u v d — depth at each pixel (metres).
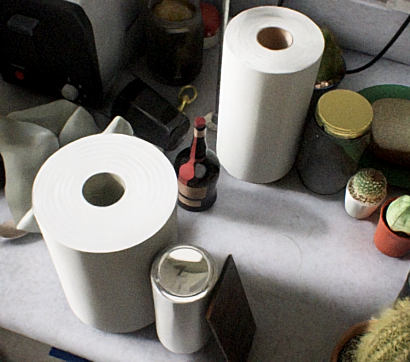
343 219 0.795
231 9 1.016
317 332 0.698
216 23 0.947
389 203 0.744
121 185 0.582
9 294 0.705
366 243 0.775
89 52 0.779
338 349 0.587
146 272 0.584
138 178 0.572
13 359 1.226
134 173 0.575
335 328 0.702
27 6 0.748
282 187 0.821
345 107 0.723
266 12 0.702
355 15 0.941
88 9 0.752
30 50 0.817
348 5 0.931
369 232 0.785
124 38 0.881
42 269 0.727
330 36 0.805
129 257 0.542
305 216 0.794
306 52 0.665
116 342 0.677
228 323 0.586
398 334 0.485
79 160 0.581
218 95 0.830
